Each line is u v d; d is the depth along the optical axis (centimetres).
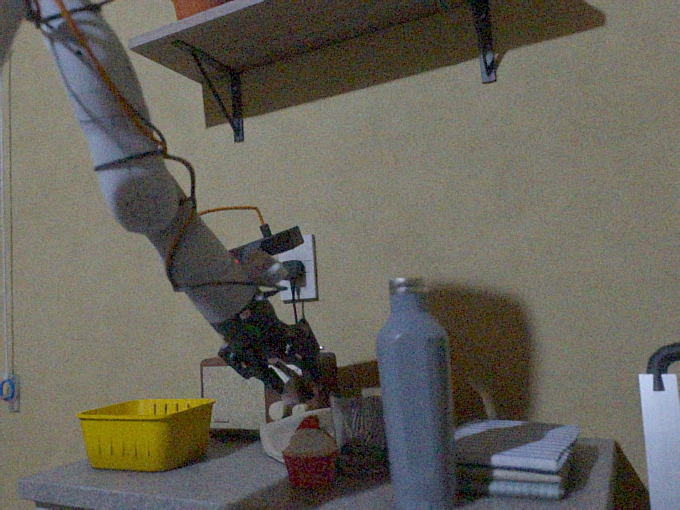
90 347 133.2
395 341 59.4
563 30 89.9
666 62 83.1
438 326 60.9
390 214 101.1
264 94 115.3
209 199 120.1
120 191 58.8
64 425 135.5
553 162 89.3
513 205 91.6
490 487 62.2
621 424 82.8
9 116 152.6
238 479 74.5
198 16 98.0
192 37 102.3
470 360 93.1
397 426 59.2
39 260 143.3
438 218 97.1
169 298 123.4
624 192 84.5
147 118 60.1
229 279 67.3
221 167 119.2
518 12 93.3
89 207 136.4
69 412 135.0
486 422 80.7
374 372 100.6
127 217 59.5
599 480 64.8
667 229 81.7
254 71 116.8
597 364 84.7
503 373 90.7
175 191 61.5
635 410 82.1
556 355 87.3
